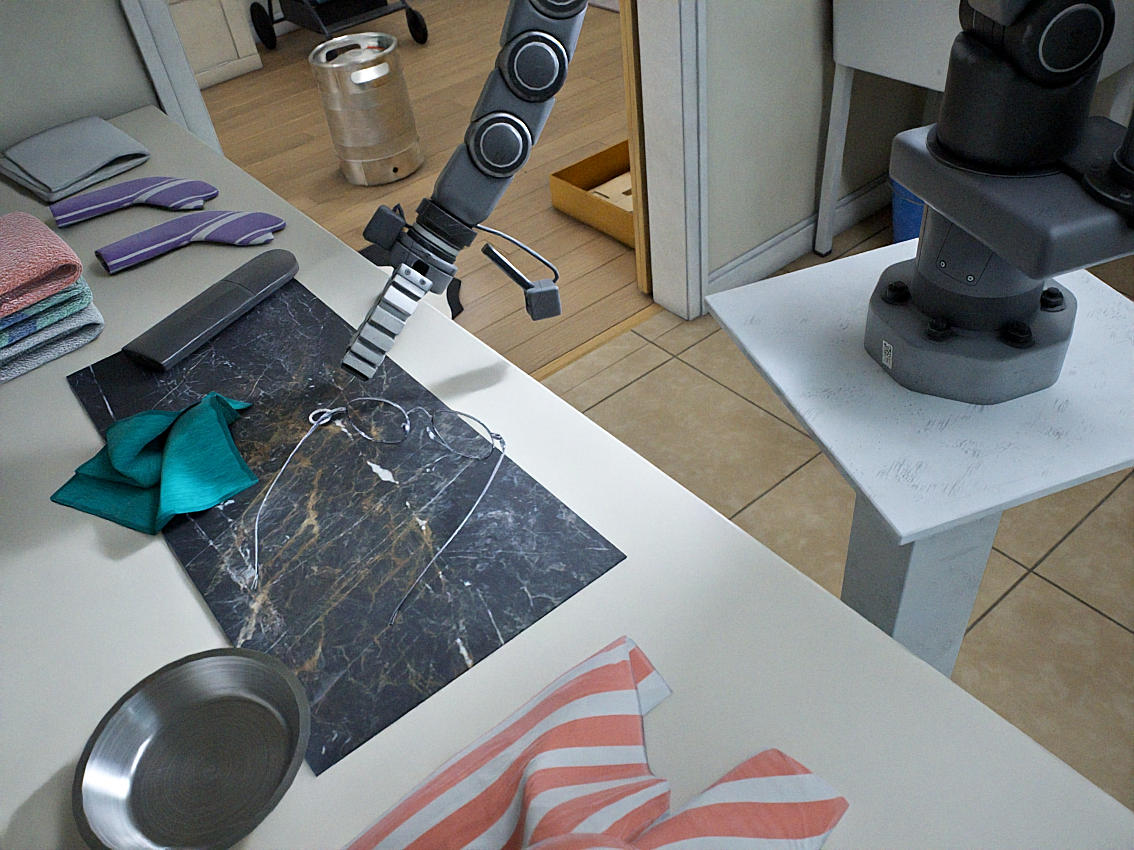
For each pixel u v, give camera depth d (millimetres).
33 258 758
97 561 604
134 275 894
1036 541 1652
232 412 683
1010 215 598
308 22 3987
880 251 909
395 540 584
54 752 497
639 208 2214
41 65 1171
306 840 444
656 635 509
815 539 1719
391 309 637
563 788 415
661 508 580
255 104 3796
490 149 616
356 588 558
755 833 403
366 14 3950
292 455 619
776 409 2002
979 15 613
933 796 423
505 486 609
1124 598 1540
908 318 748
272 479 641
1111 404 711
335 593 557
